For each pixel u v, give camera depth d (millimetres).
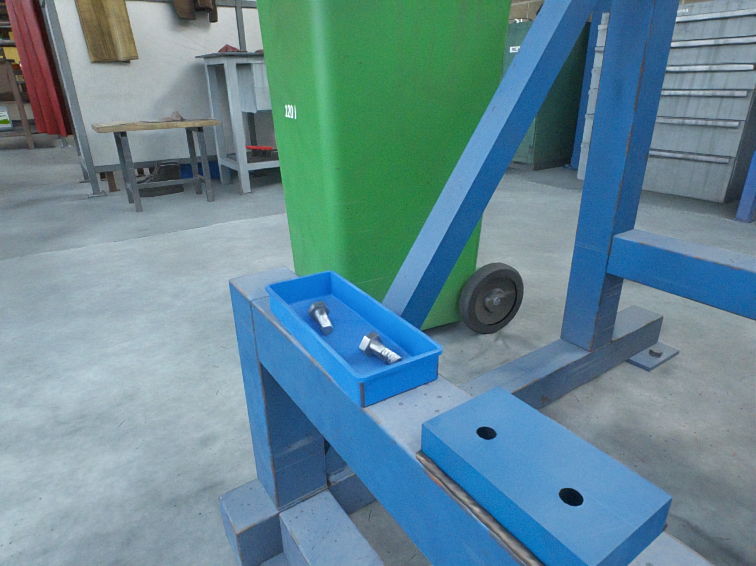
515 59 734
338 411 402
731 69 2386
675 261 852
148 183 2722
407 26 935
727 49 2410
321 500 689
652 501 246
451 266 732
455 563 301
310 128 1014
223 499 693
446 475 292
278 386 602
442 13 957
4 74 4950
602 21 2900
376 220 1072
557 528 233
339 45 893
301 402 476
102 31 2766
